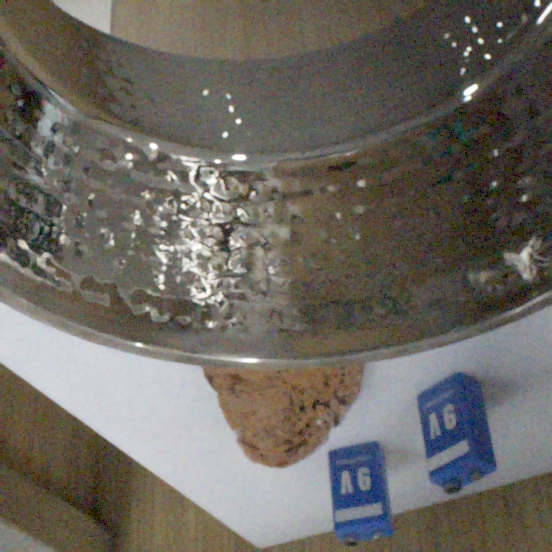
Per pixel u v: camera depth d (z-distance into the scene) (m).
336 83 0.294
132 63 0.297
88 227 0.300
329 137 0.312
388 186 0.301
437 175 0.292
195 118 0.312
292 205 0.312
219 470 0.500
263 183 0.318
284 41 0.284
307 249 0.304
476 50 0.277
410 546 0.510
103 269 0.296
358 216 0.302
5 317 0.411
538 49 0.268
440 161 0.292
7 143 0.289
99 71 0.300
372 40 0.280
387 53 0.283
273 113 0.306
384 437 0.460
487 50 0.277
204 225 0.312
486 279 0.269
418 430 0.453
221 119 0.311
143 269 0.301
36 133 0.299
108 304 0.292
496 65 0.280
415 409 0.438
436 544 0.500
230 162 0.322
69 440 0.691
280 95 0.300
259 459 0.457
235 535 0.592
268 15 0.277
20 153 0.292
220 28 0.283
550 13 0.262
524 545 0.466
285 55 0.288
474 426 0.396
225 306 0.299
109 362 0.431
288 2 0.273
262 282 0.302
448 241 0.282
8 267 0.278
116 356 0.426
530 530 0.468
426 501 0.509
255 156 0.321
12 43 0.294
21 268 0.281
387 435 0.458
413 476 0.488
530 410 0.431
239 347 0.293
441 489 0.497
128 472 0.681
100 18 0.284
